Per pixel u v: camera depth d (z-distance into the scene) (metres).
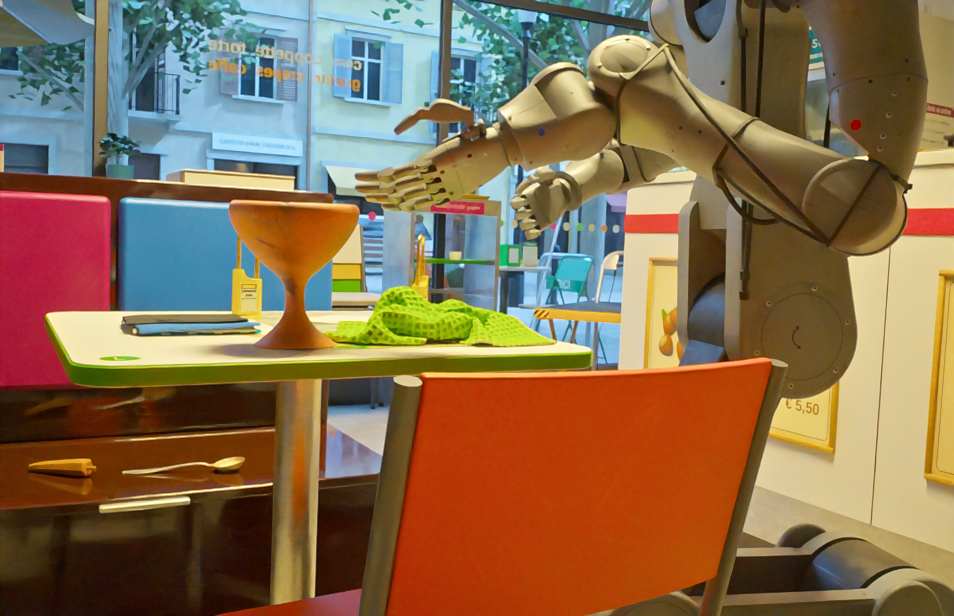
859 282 2.187
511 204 1.526
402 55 26.383
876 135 0.874
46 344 1.833
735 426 0.718
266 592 1.644
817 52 4.391
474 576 0.625
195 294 1.961
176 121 23.271
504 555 0.630
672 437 0.676
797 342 1.093
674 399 0.663
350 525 1.710
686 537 0.727
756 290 1.078
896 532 2.095
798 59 1.098
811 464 2.315
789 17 1.075
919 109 0.879
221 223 1.974
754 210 1.069
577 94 1.020
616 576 0.693
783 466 2.397
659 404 0.656
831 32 0.906
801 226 0.896
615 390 0.629
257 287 1.419
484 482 0.603
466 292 4.891
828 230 0.888
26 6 5.872
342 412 4.526
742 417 0.720
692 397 0.673
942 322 1.989
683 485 0.702
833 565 1.255
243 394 2.067
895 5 0.876
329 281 2.099
